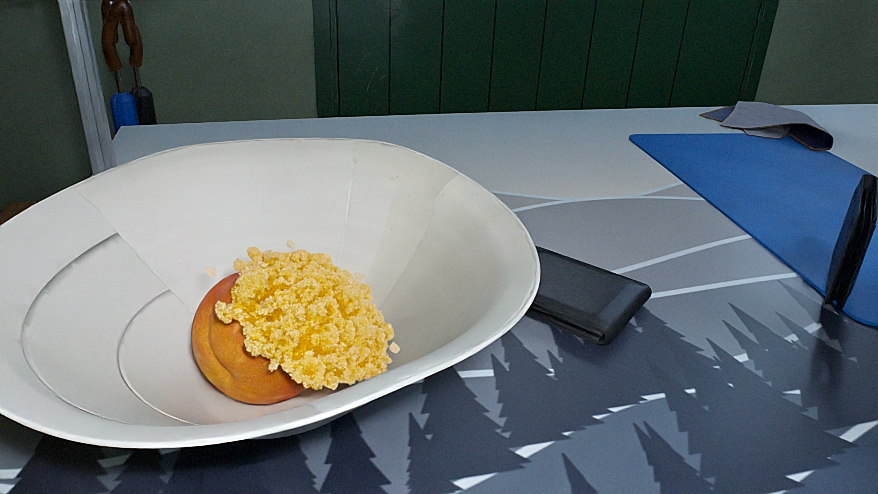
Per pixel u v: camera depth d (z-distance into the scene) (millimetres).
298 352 342
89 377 330
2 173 1380
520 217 692
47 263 381
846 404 443
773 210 727
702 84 1585
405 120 979
